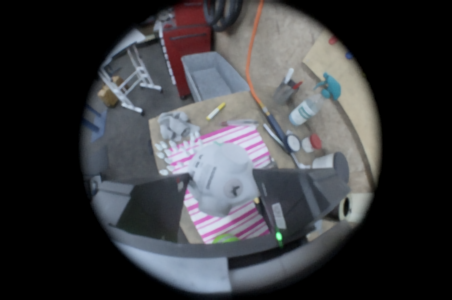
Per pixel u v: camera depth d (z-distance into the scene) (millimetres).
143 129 1117
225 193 105
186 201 230
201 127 310
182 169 256
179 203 79
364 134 182
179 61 789
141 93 1299
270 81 503
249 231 226
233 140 309
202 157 125
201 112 328
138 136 1074
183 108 323
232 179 108
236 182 107
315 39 195
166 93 1368
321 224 243
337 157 247
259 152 310
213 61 834
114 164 883
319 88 291
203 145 288
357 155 227
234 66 728
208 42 730
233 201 109
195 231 209
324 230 249
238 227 227
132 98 1240
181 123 269
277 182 73
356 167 236
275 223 70
